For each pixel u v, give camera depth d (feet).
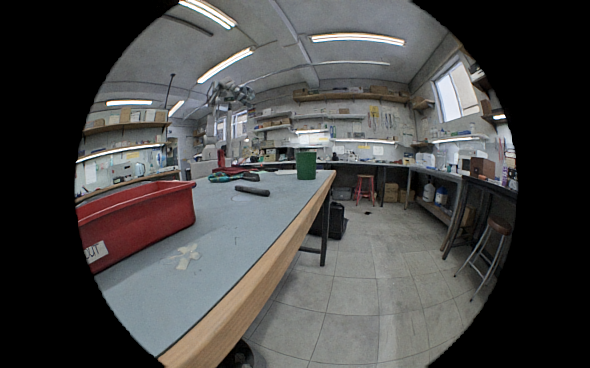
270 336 1.321
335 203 3.718
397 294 1.788
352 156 7.950
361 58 4.785
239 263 0.313
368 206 7.254
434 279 1.630
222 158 2.516
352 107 8.026
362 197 8.837
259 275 0.278
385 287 2.104
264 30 2.964
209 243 0.386
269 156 9.494
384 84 6.602
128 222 0.196
